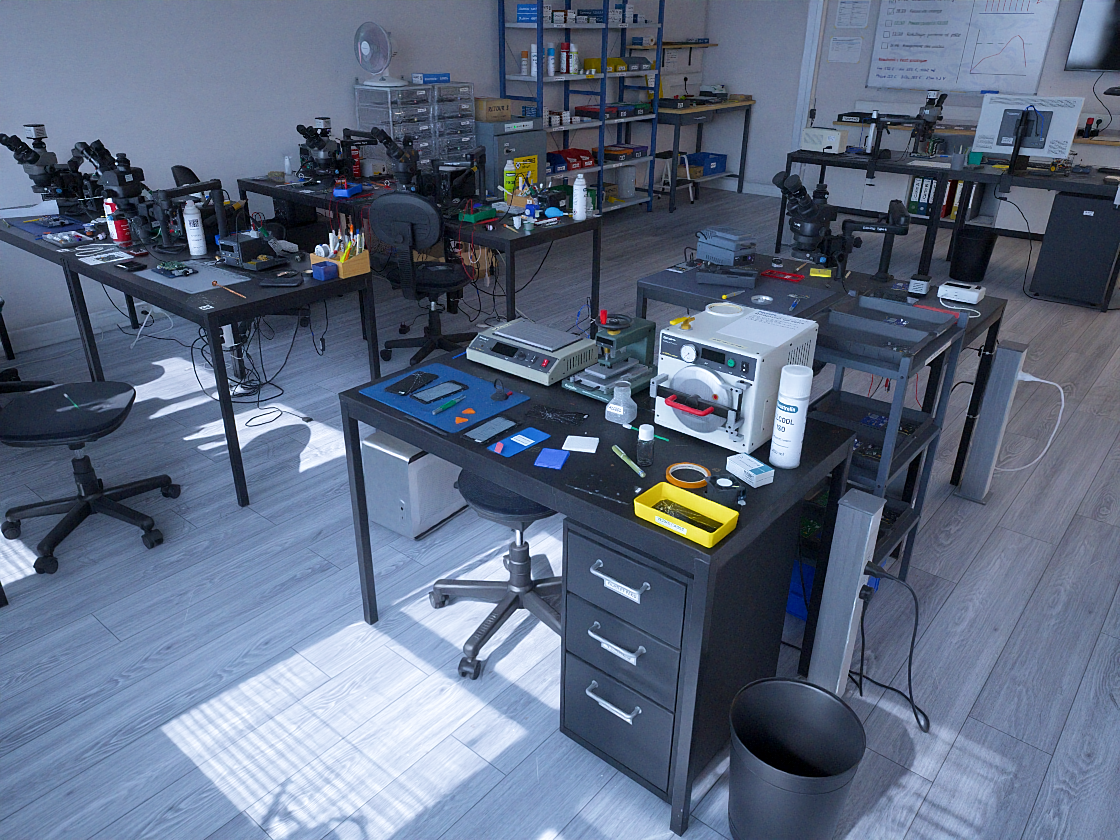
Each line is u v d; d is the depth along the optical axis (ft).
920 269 18.836
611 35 24.032
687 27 26.762
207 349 14.584
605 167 23.098
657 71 23.650
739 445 5.978
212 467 10.773
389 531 9.460
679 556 5.082
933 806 6.225
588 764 6.529
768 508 5.412
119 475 10.569
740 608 6.031
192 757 6.571
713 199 27.271
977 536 9.481
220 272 10.214
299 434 11.645
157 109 15.085
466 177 14.315
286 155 17.272
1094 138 20.885
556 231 12.654
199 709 7.021
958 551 9.209
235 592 8.441
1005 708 7.118
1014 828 6.070
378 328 15.658
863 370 6.663
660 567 5.388
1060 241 17.122
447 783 6.358
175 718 6.932
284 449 11.237
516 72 21.581
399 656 7.611
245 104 16.300
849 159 19.078
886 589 8.578
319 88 17.414
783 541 6.337
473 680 7.342
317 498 10.098
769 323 6.249
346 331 15.491
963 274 18.727
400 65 18.787
